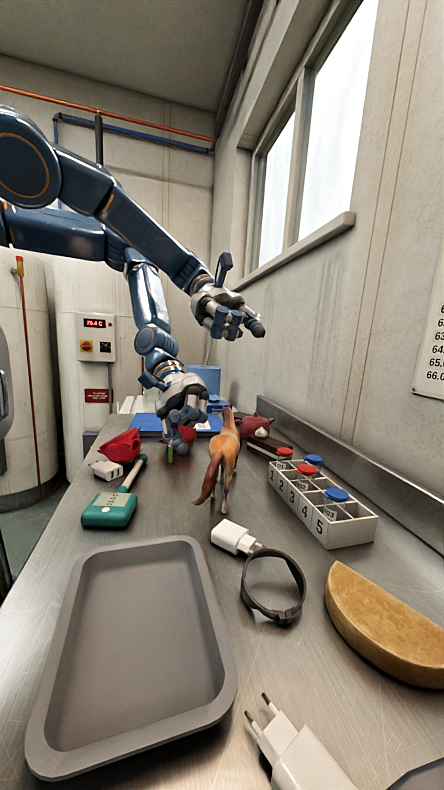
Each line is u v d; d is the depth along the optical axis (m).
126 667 0.250
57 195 0.394
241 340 1.516
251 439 0.766
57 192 0.391
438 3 0.467
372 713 0.232
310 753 0.190
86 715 0.217
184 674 0.248
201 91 1.989
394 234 0.550
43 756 0.177
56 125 1.922
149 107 2.063
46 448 1.967
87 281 1.646
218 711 0.204
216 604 0.286
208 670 0.250
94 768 0.175
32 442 1.860
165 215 2.244
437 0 0.469
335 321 0.728
